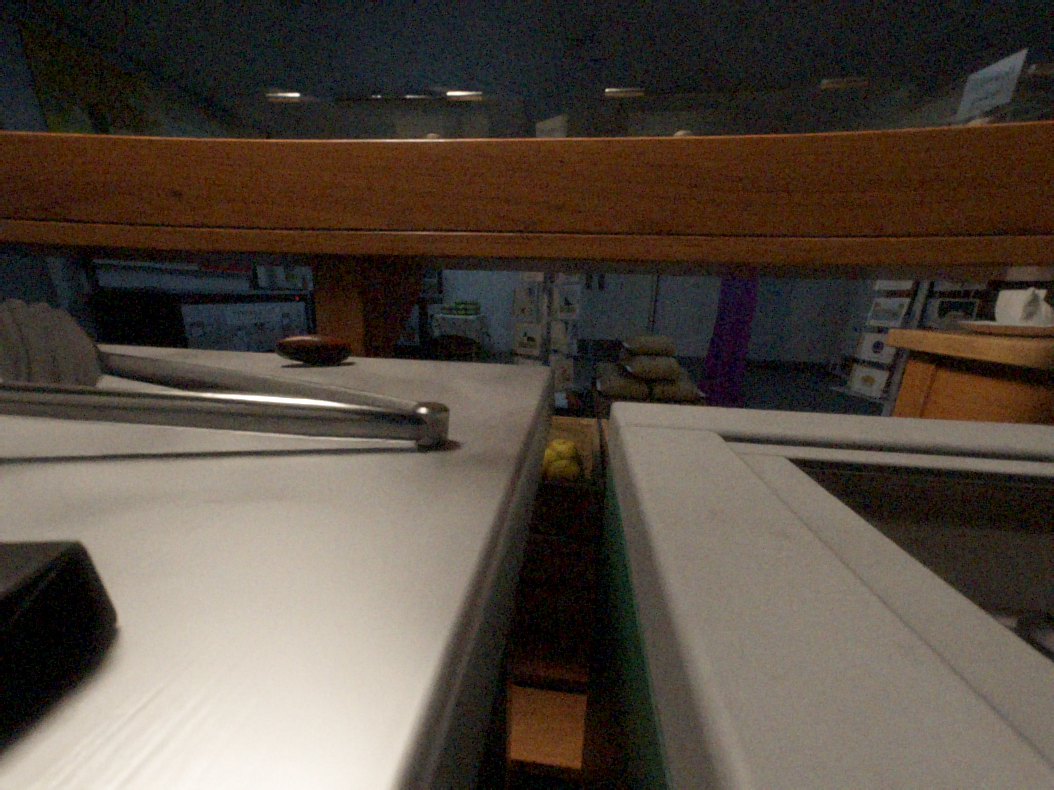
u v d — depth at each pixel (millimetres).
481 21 3272
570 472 787
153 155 373
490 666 86
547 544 659
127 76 4106
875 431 243
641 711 129
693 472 179
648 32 3353
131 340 3902
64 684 57
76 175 386
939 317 1912
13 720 52
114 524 93
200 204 380
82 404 124
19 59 3385
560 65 3845
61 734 51
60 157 383
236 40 3693
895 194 316
